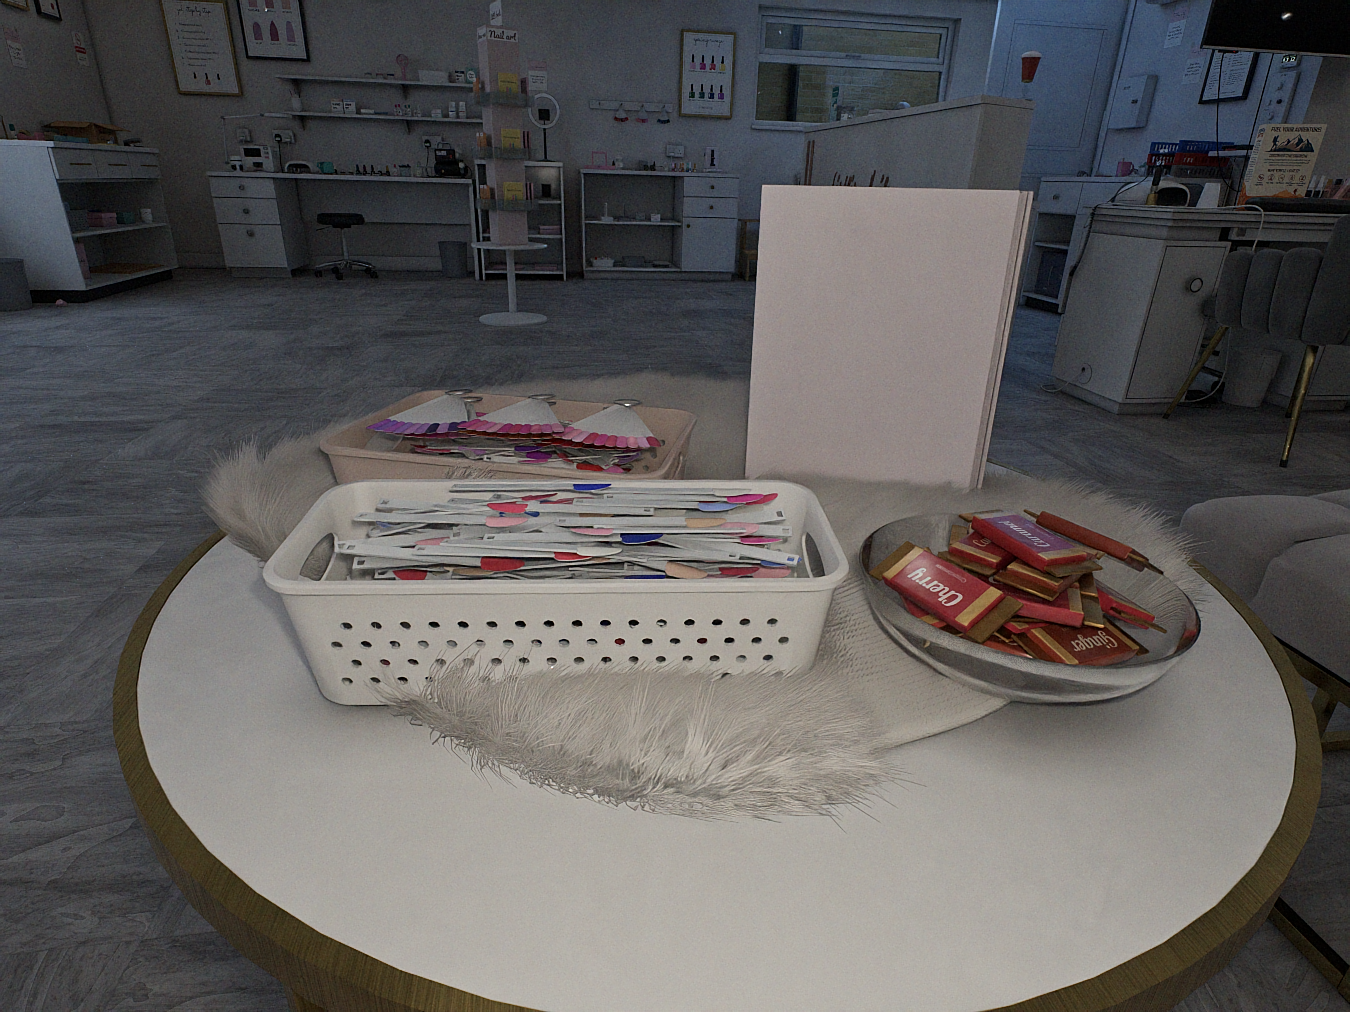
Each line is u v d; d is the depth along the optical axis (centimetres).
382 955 32.2
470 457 65.1
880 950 33.1
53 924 87.5
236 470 71.0
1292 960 87.9
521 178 422.3
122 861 95.6
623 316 482.3
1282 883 37.1
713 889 35.7
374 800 40.1
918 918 34.6
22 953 84.2
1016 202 65.4
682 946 33.0
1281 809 41.4
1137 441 270.6
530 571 45.3
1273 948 89.2
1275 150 293.0
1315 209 278.9
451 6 596.9
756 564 47.2
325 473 73.0
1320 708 117.3
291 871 35.9
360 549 43.4
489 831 38.5
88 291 475.3
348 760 42.8
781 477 75.5
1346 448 270.2
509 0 601.2
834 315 70.5
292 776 41.5
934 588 46.6
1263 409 316.7
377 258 658.7
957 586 46.0
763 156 676.0
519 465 60.4
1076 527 53.8
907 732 45.4
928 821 39.9
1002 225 66.1
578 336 417.7
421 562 43.7
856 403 73.1
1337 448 269.9
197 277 590.3
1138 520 69.9
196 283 560.5
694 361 368.7
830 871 36.8
